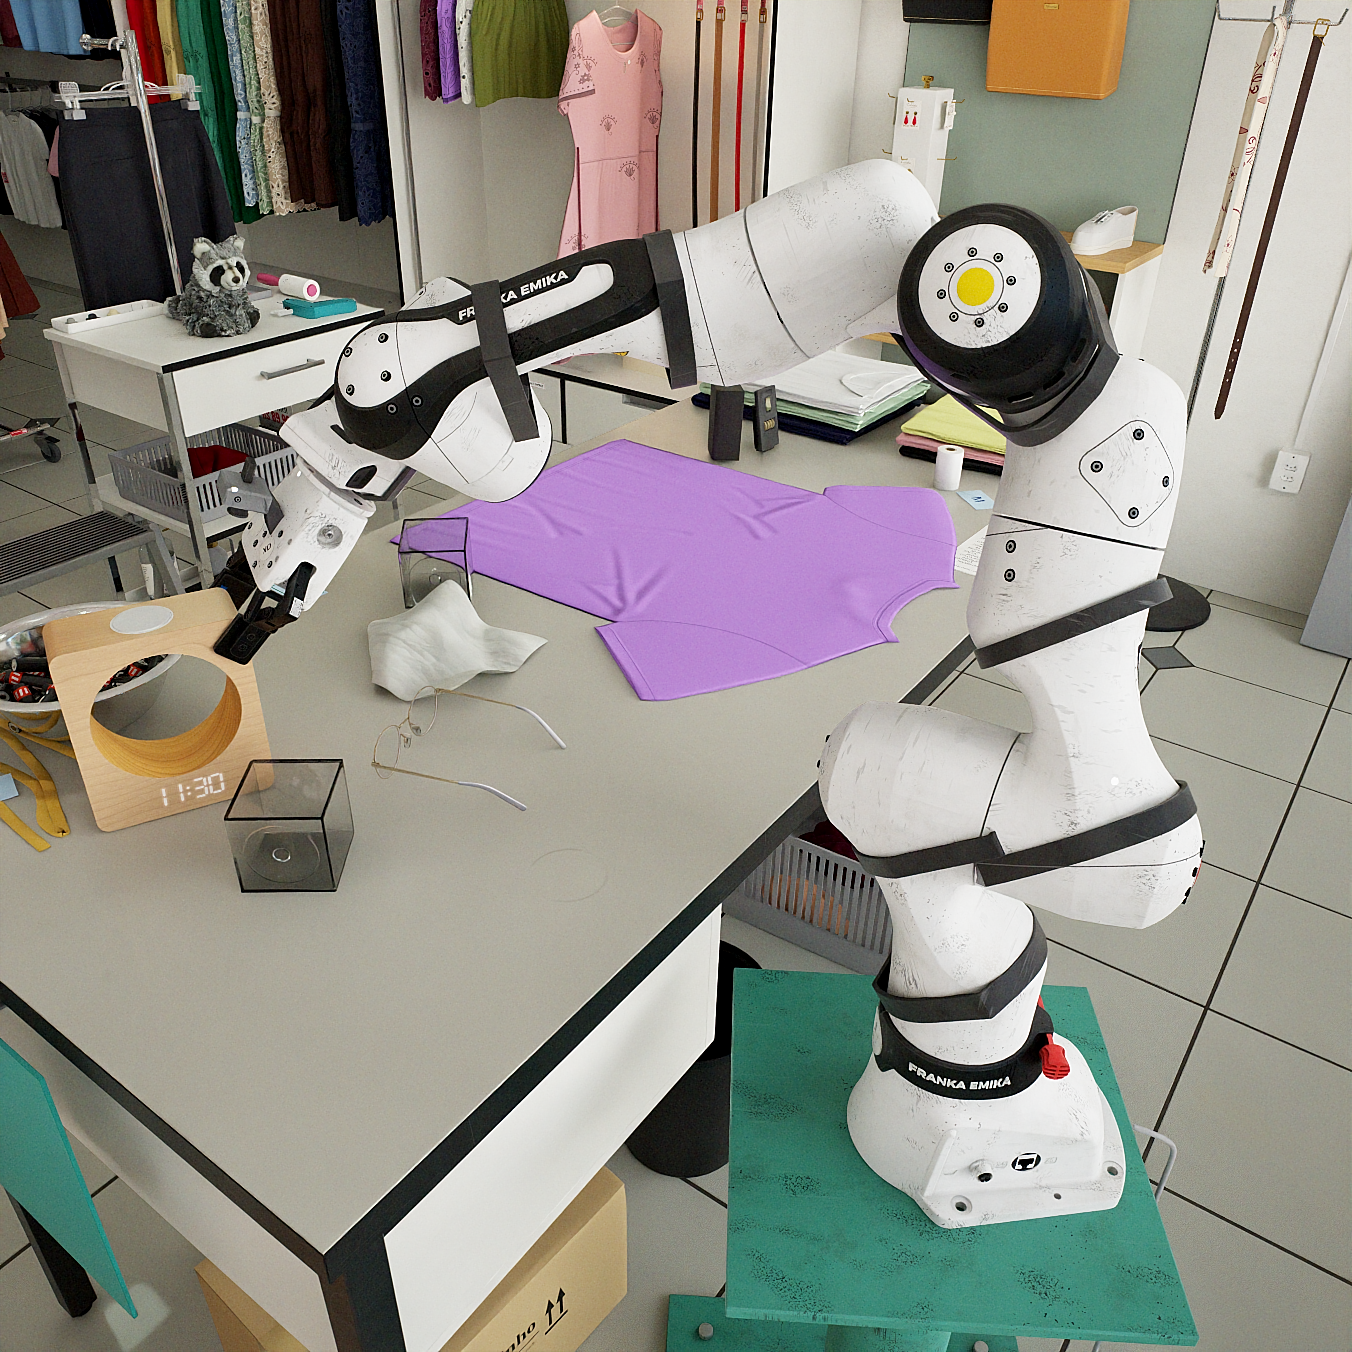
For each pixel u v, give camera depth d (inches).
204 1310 58.27
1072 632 27.40
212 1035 31.37
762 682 47.84
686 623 51.70
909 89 118.52
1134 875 27.63
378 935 34.81
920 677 48.44
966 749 29.68
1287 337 116.41
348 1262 26.94
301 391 103.27
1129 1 109.92
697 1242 62.14
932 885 30.69
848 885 76.22
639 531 60.19
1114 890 27.89
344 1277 28.76
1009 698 110.54
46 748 42.74
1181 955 81.43
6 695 42.78
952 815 29.26
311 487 36.45
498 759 42.76
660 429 74.43
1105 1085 39.20
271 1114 29.24
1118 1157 36.36
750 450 71.44
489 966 33.82
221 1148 28.35
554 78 148.29
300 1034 31.48
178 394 93.44
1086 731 27.77
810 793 41.85
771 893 83.47
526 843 38.66
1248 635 122.42
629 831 39.31
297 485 37.06
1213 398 123.00
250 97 165.23
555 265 29.80
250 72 163.29
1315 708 110.11
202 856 37.72
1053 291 25.06
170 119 105.57
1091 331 25.85
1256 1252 62.12
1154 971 80.05
